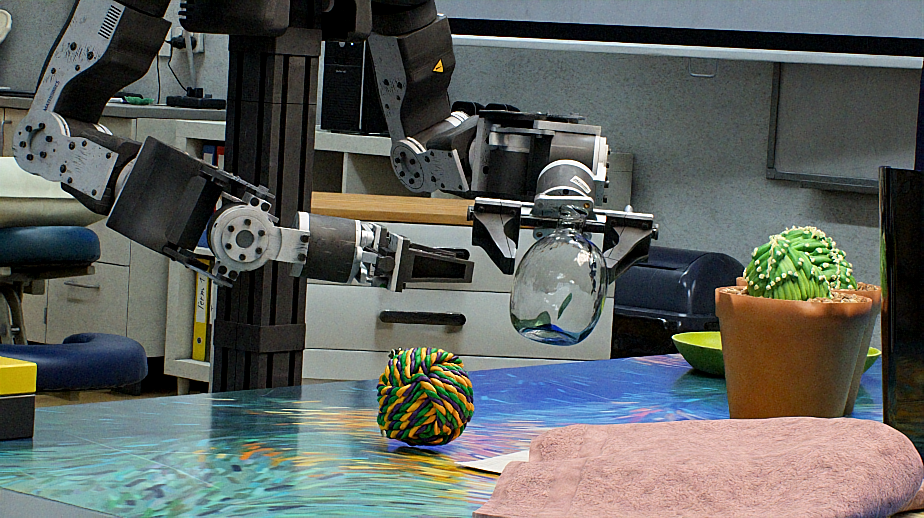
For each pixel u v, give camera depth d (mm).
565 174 2219
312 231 2047
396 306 4645
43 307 7683
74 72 2131
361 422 1889
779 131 6340
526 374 2261
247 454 1701
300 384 2295
